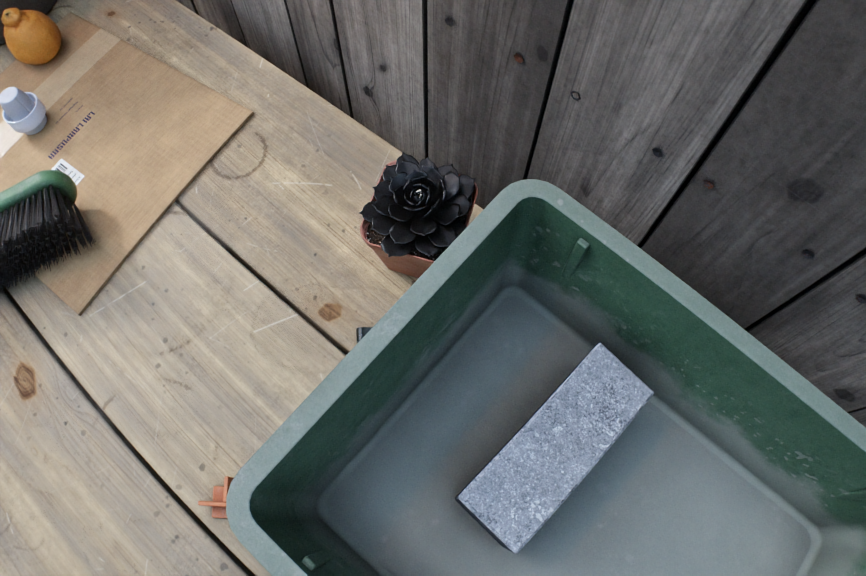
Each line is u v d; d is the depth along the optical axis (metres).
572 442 0.417
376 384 0.411
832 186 0.353
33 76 0.659
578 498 0.475
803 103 0.326
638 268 0.404
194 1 0.851
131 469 0.479
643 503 0.473
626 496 0.475
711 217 0.464
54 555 0.444
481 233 0.412
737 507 0.470
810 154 0.349
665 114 0.415
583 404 0.428
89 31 0.691
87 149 0.612
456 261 0.403
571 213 0.420
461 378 0.516
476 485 0.404
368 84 0.690
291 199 0.593
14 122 0.586
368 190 0.598
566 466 0.410
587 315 0.497
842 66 0.290
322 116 0.636
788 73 0.319
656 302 0.415
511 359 0.523
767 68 0.350
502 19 0.456
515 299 0.547
